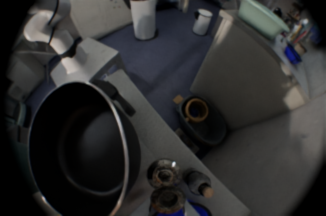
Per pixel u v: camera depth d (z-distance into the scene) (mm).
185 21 1867
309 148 125
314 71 215
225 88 668
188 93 1189
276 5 1185
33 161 77
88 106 218
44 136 127
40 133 117
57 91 137
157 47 1447
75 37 1397
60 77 436
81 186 146
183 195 95
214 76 687
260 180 234
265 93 429
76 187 137
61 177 127
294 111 291
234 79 564
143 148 216
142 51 1394
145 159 207
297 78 248
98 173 169
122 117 146
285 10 1065
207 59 643
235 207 162
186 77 1272
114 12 1235
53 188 86
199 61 1403
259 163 307
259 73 405
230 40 434
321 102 138
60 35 269
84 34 1158
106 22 1285
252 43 350
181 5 1963
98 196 143
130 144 131
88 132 200
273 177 194
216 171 532
